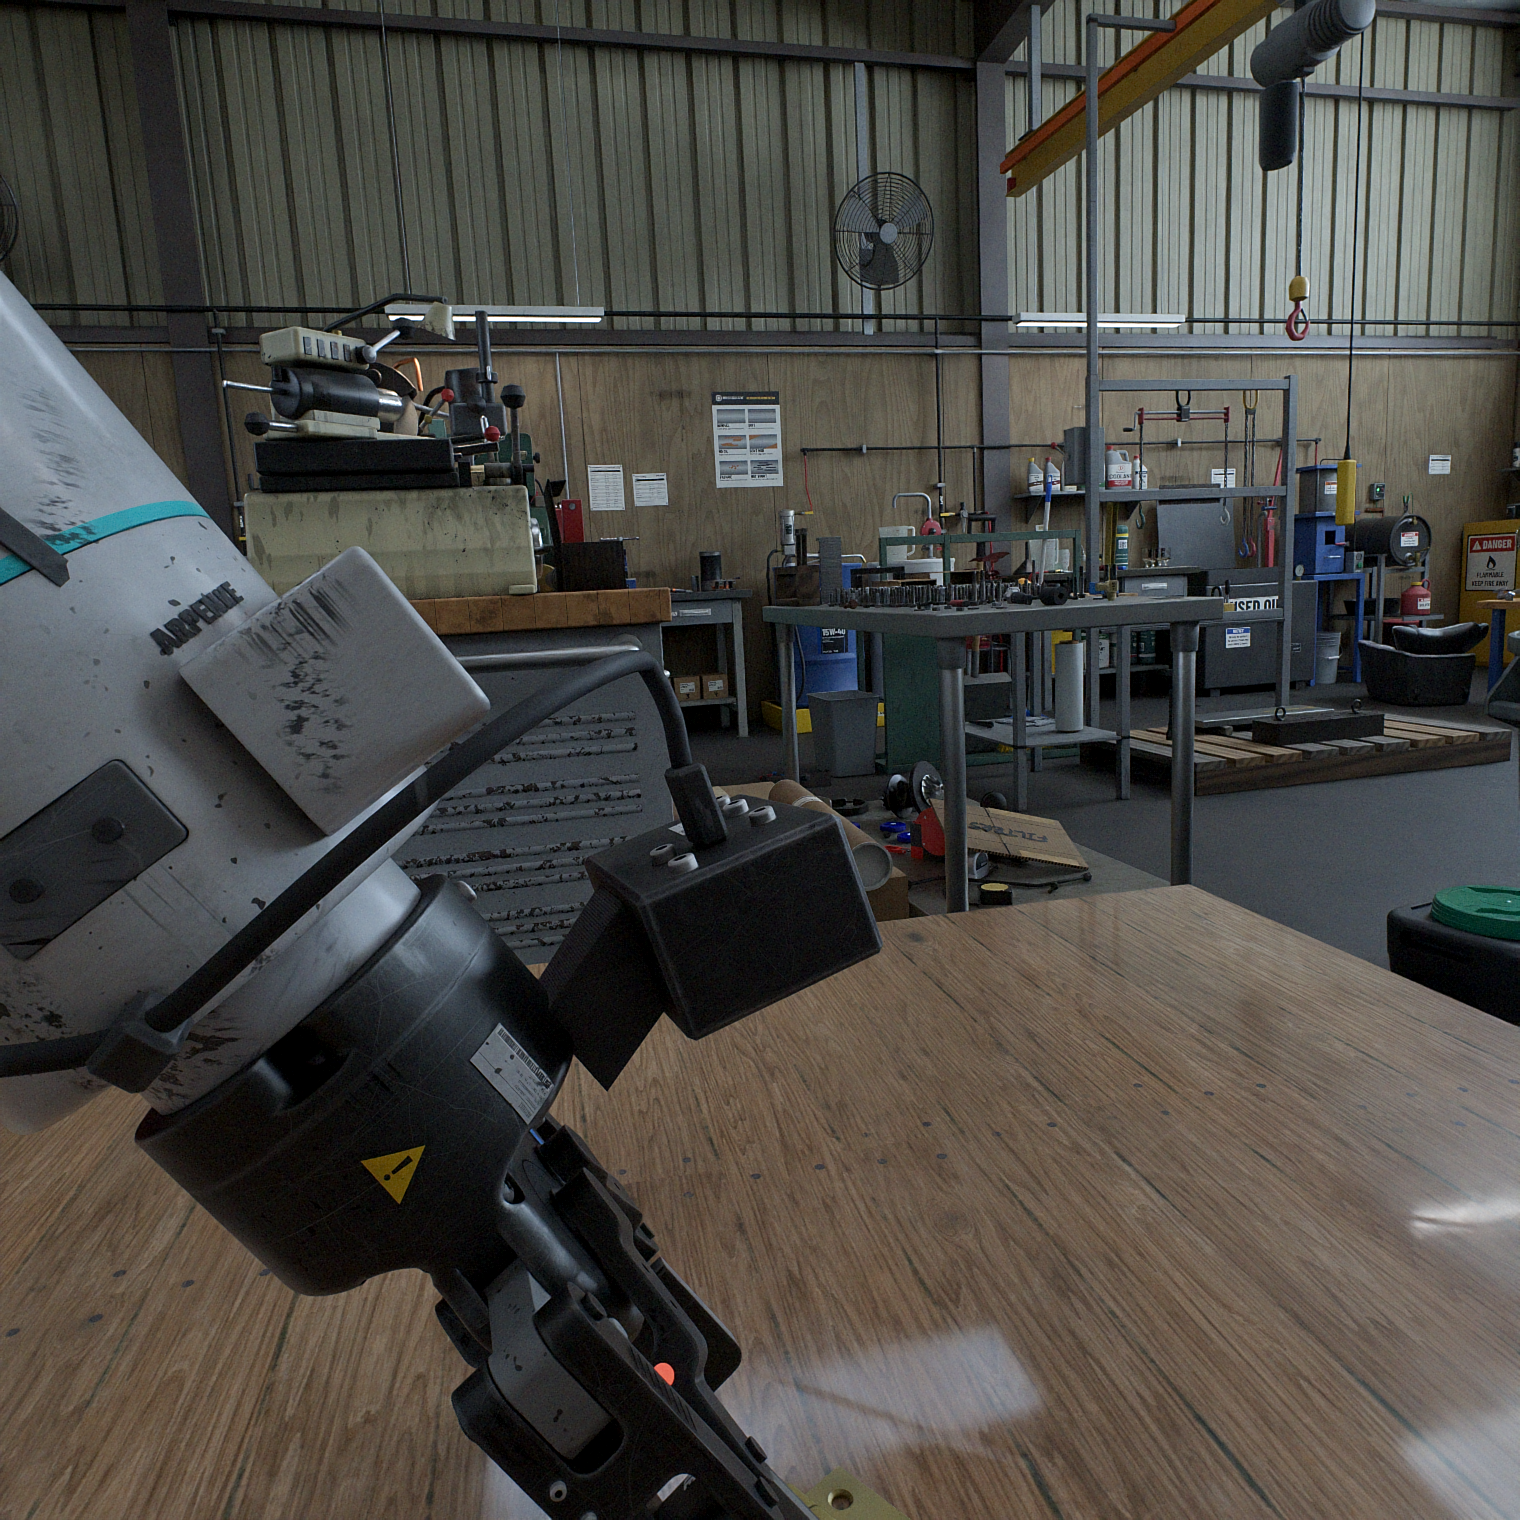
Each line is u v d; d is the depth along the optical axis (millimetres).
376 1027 195
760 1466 206
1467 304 8572
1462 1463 285
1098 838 3810
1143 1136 455
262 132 6303
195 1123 188
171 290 6098
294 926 180
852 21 7062
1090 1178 426
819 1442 303
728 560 7157
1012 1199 415
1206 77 7526
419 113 6493
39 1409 330
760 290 7155
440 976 206
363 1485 296
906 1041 559
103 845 168
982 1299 359
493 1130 203
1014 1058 534
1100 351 7559
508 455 2602
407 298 1547
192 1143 190
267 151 6319
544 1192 227
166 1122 196
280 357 1297
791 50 6795
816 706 5307
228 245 6337
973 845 2297
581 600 1384
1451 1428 297
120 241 6211
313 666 178
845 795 4777
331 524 1338
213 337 6211
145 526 186
